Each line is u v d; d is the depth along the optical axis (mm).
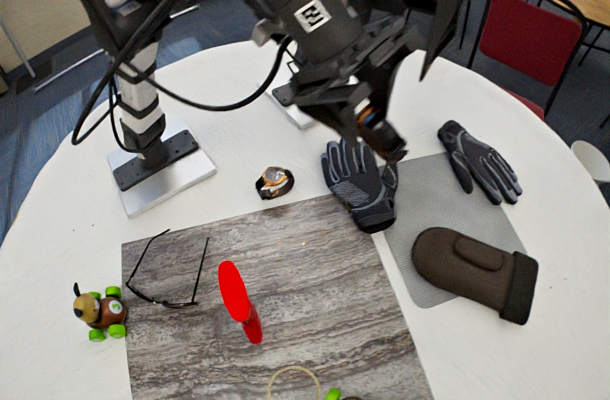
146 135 620
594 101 1997
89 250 644
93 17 352
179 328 554
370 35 253
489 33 1207
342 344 531
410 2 339
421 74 335
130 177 708
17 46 2190
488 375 479
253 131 800
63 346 531
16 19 2201
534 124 777
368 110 337
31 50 2478
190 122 831
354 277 593
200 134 805
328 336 539
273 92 834
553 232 615
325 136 781
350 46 252
